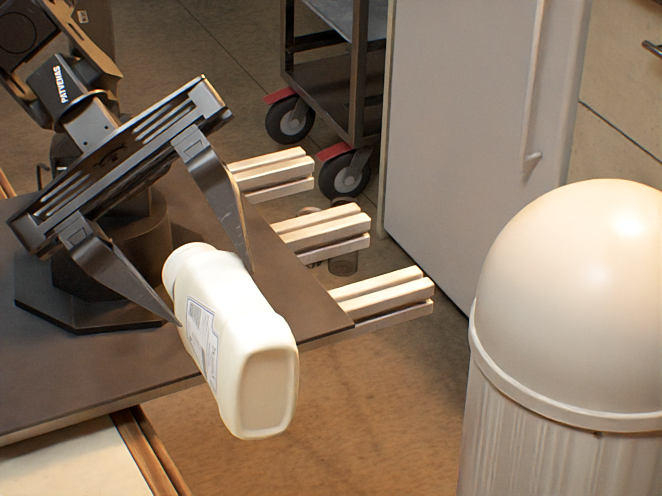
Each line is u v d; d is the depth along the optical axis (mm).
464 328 2700
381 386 2551
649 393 1597
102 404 1299
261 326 762
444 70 2503
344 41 3181
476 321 1725
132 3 3883
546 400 1629
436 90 2548
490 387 1709
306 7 3891
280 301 1432
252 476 2349
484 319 1687
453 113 2511
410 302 1482
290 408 781
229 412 771
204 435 2430
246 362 754
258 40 3712
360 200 3071
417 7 2537
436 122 2578
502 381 1668
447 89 2510
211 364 797
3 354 1350
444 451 2412
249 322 765
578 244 1599
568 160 2254
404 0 2575
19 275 1442
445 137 2560
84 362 1343
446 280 2696
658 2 1877
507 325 1639
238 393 762
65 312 1393
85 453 1305
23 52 863
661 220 1615
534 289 1609
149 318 1388
